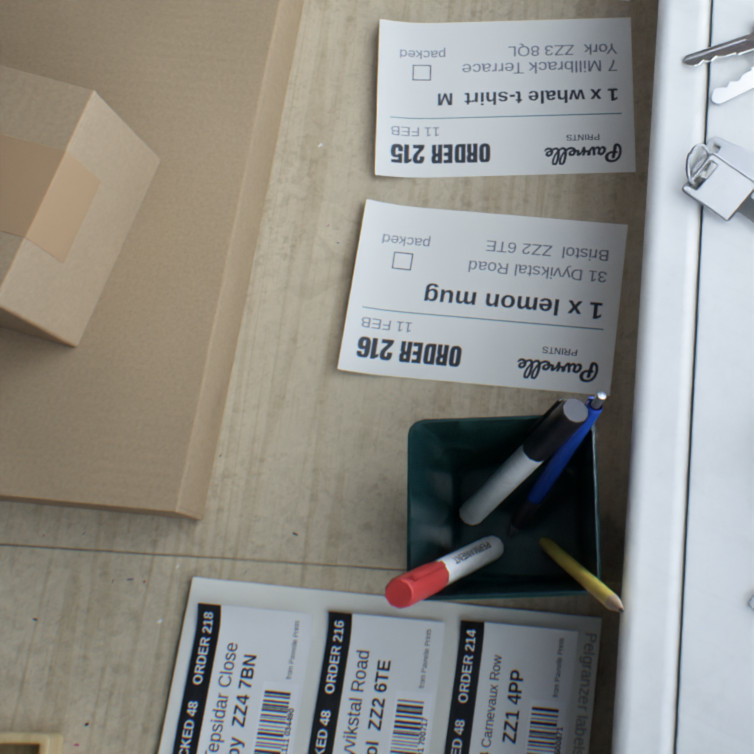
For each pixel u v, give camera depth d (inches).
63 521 32.99
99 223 31.56
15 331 32.50
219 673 31.59
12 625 32.25
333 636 31.76
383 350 34.04
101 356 32.24
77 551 32.76
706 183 30.02
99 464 31.43
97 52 34.76
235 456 33.37
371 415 33.59
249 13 34.99
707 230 30.03
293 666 31.59
